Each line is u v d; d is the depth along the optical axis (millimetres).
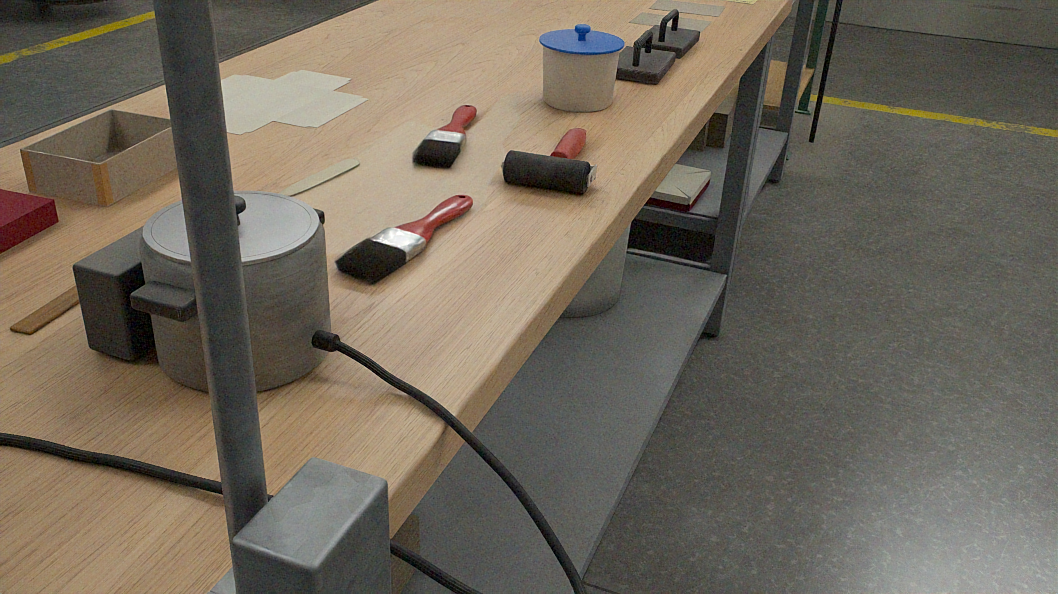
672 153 1391
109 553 658
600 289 2310
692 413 2357
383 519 434
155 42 4847
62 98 4083
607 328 2294
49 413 786
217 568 650
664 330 2298
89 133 1217
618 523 2014
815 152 3931
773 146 3396
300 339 822
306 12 5494
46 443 741
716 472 2170
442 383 845
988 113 4446
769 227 3296
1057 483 2194
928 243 3240
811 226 3317
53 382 823
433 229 1087
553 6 2054
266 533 398
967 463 2240
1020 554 1993
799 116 4309
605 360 2175
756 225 3306
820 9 4140
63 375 832
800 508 2080
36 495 704
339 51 1699
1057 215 3482
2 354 855
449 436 805
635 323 2320
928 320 2798
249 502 418
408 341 901
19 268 988
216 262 361
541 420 1973
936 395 2471
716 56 1776
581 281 1084
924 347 2669
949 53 5312
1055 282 3035
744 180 2428
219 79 338
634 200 1236
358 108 1449
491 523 1709
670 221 2887
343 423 790
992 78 4930
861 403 2426
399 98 1497
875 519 2062
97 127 1228
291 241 796
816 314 2800
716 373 2513
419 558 672
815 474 2180
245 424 400
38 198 1069
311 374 848
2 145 3615
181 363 810
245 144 1305
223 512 696
